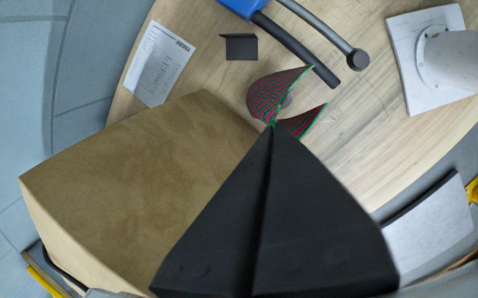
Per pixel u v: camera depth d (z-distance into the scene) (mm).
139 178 129
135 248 96
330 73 268
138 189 123
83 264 96
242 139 272
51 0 139
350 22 241
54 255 139
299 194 54
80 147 112
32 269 401
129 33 326
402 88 260
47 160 91
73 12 183
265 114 187
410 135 292
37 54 178
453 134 250
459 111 226
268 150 106
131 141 146
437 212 831
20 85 182
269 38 296
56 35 187
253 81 343
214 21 304
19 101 196
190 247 55
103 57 315
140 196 121
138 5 282
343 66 282
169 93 399
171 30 329
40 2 127
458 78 145
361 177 368
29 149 272
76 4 177
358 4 220
